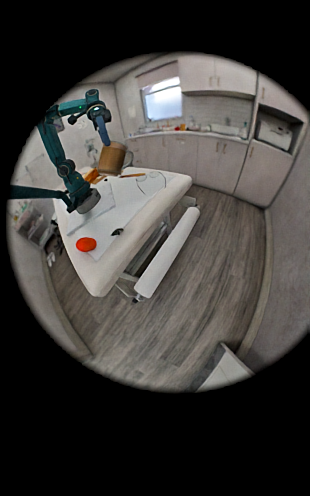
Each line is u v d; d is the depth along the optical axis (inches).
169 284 31.73
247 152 34.74
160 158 61.59
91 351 10.99
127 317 23.73
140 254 28.77
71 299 23.52
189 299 28.20
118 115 55.90
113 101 42.18
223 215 49.78
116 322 21.94
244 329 18.66
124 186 18.91
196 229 45.42
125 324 21.97
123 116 57.31
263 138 27.03
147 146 57.97
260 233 41.59
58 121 19.32
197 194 61.05
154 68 18.27
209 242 41.08
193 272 34.02
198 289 30.13
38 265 22.89
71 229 11.78
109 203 14.81
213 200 57.16
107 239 11.26
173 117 50.18
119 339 17.81
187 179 19.25
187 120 47.21
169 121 52.11
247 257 35.32
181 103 40.04
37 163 21.80
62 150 7.21
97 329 18.48
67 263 34.19
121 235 11.61
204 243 40.96
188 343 18.42
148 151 60.95
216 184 56.79
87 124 39.90
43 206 36.37
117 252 10.25
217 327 21.10
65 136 31.13
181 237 18.38
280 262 23.62
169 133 44.68
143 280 13.61
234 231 43.52
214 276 32.45
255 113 20.12
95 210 14.06
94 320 20.59
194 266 35.38
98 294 7.71
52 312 12.67
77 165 51.81
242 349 12.86
